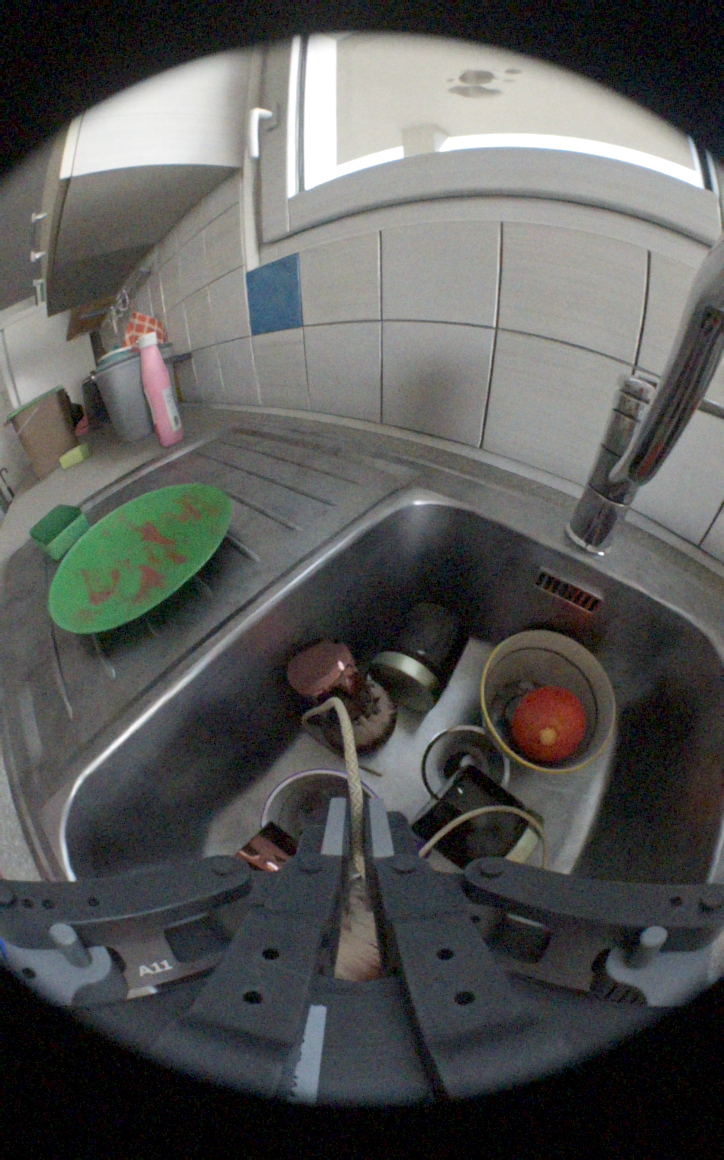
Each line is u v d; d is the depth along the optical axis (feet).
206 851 0.560
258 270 1.085
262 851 0.313
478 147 0.272
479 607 1.056
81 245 0.596
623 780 0.598
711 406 0.265
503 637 1.046
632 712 0.743
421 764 0.820
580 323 0.598
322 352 1.264
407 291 0.856
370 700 0.749
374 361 1.150
